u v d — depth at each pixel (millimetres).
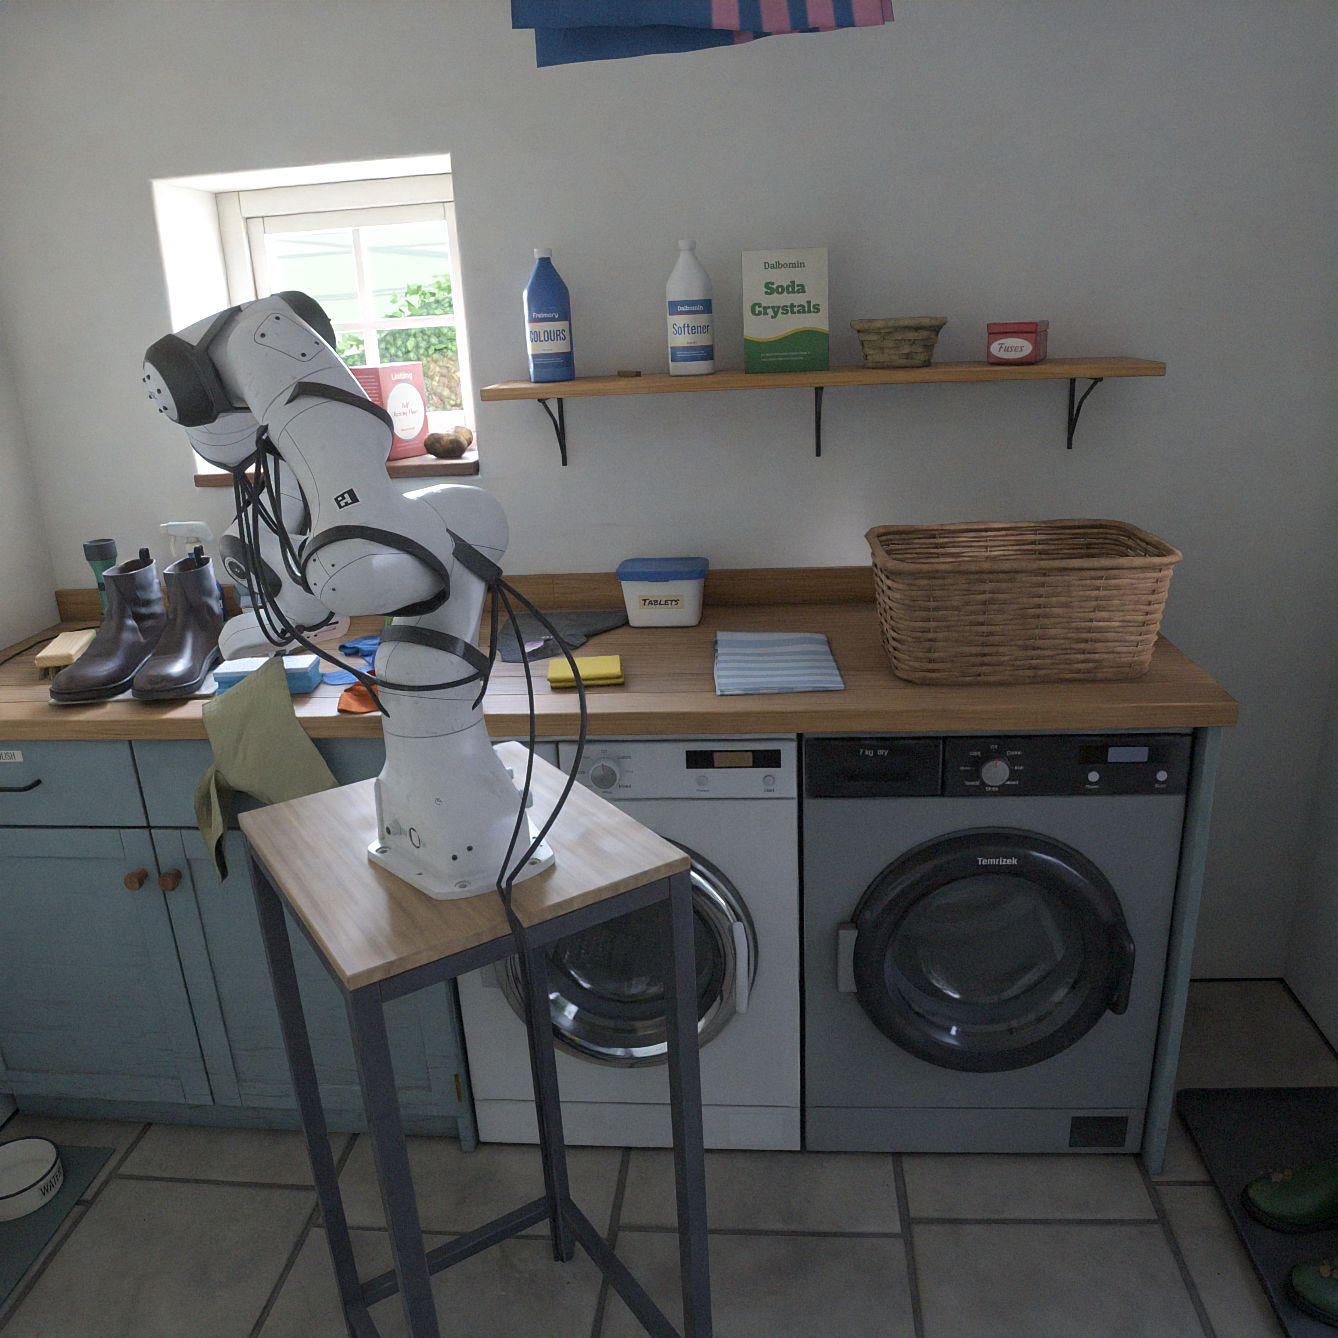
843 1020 1879
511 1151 2035
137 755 1803
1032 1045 1814
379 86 1991
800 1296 1697
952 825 1744
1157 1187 1862
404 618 1188
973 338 2042
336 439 1097
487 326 2115
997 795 1719
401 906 1102
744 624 2087
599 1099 1979
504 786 1176
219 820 1689
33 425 2259
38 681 1963
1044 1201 1850
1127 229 1956
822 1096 1934
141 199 2092
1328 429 2033
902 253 2006
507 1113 2011
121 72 2019
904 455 2123
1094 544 1895
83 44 2008
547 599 2260
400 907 1100
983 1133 1932
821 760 1724
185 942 1916
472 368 2144
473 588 1166
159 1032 1996
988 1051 1827
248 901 1883
